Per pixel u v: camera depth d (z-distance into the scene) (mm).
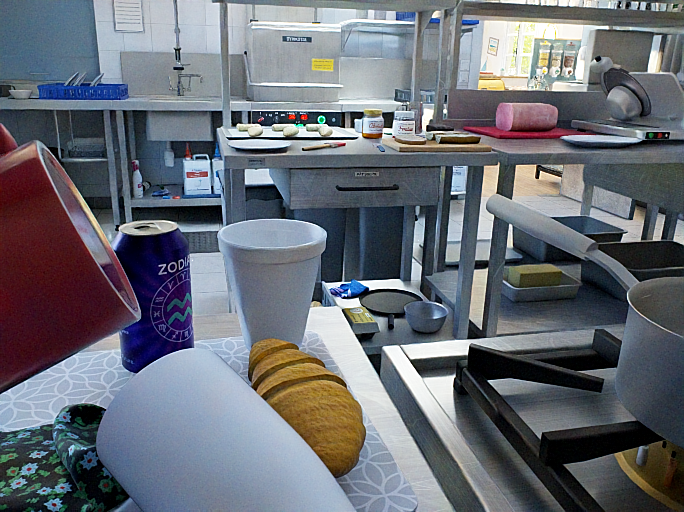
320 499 264
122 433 294
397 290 2469
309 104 4124
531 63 8112
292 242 552
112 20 4320
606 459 466
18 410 431
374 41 4784
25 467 359
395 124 2014
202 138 4144
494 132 2254
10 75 4398
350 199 1780
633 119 2400
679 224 4698
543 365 506
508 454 469
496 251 1967
